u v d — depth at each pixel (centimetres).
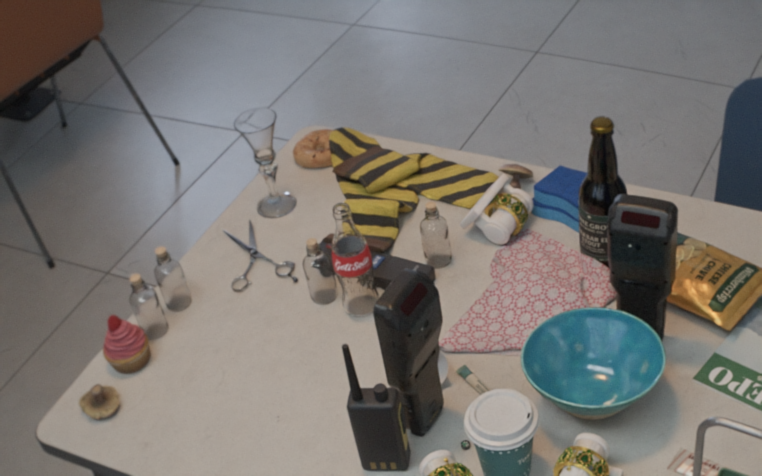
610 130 138.5
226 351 148.7
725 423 100.8
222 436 138.3
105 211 298.0
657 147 298.1
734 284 144.4
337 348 147.4
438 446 134.7
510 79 326.7
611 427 134.7
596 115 310.5
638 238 128.9
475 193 166.6
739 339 142.5
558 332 137.4
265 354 147.7
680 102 312.5
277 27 361.4
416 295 122.0
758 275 146.5
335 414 139.4
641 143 299.8
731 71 322.5
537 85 323.4
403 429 127.7
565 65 330.1
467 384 141.3
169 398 143.5
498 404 125.3
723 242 156.5
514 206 156.6
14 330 267.4
